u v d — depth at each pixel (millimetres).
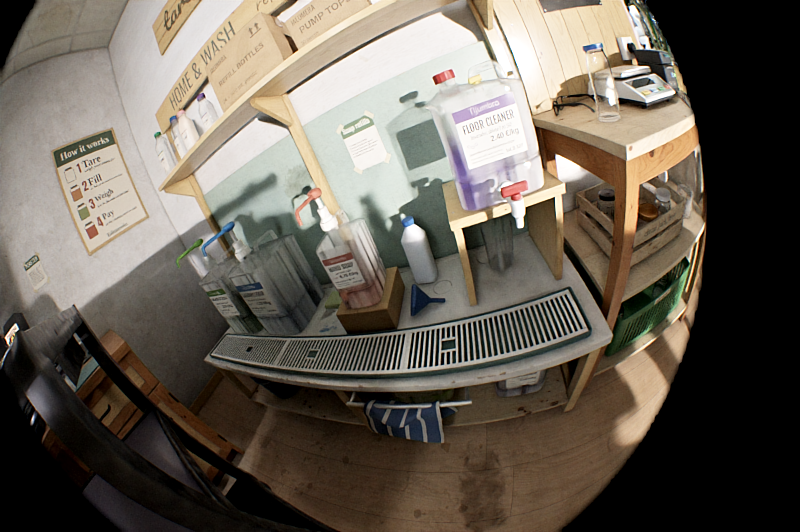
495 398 592
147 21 892
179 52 929
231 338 1066
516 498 281
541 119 527
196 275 1617
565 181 640
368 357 643
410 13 532
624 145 202
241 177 1090
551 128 479
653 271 242
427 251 788
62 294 700
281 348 871
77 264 838
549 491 221
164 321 1276
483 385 663
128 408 509
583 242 516
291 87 796
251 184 1087
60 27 473
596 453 196
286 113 837
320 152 911
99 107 1066
